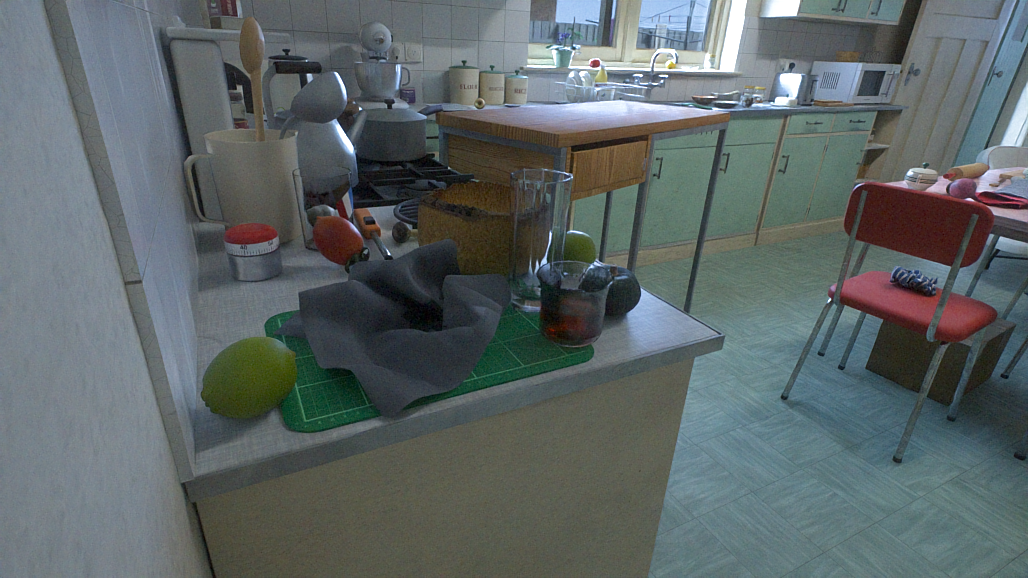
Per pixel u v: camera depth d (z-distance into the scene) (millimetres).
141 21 559
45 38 238
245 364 405
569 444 573
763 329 2560
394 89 2301
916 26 3851
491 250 650
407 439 444
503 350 540
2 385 143
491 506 554
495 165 1597
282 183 765
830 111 3502
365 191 1181
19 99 193
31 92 207
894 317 1718
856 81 3655
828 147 3637
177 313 431
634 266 1880
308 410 441
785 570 1363
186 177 722
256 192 747
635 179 1695
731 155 3242
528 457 551
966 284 3199
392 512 493
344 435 420
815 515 1531
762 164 3402
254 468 389
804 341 2469
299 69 979
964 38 4073
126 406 262
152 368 330
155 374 332
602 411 578
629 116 1788
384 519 492
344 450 419
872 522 1518
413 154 1329
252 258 657
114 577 203
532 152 1483
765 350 2377
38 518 150
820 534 1471
